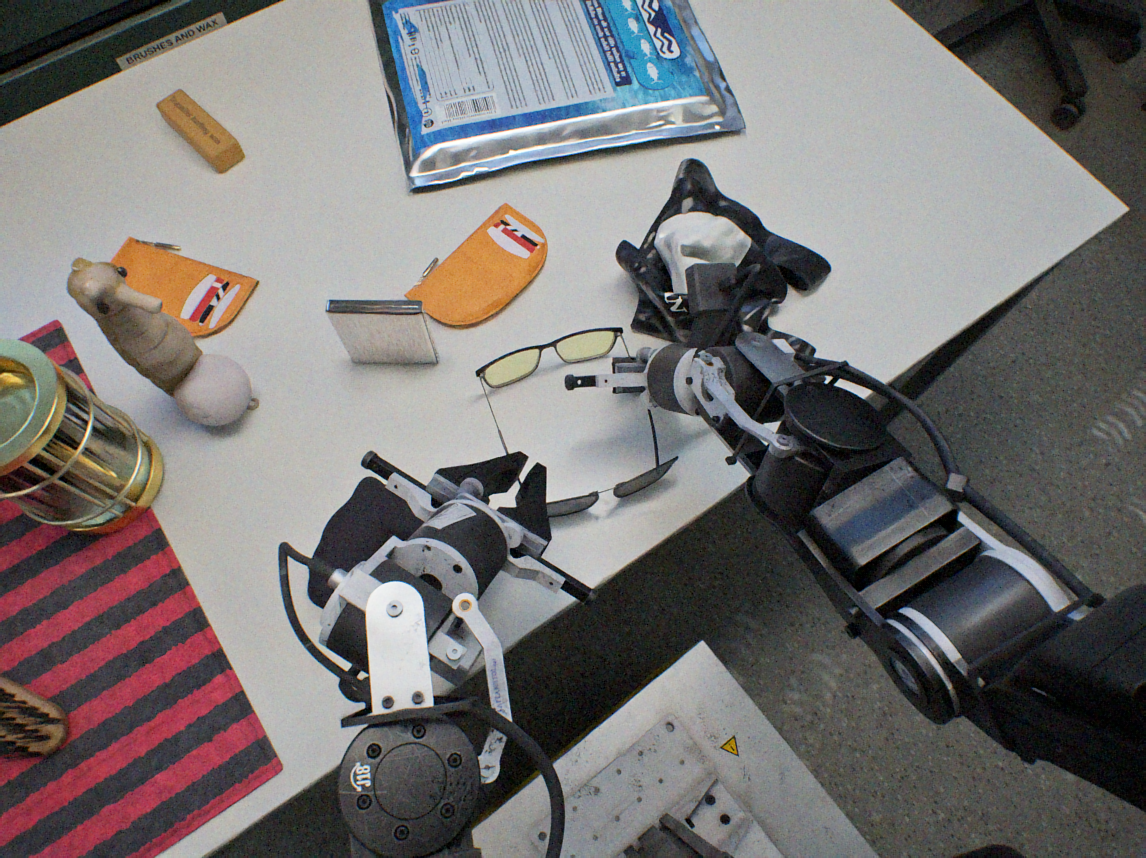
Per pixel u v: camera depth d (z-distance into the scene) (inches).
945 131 33.45
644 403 23.86
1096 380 60.73
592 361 28.61
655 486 26.81
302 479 26.57
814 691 51.13
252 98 33.14
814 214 31.48
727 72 34.41
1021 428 58.93
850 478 16.68
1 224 30.34
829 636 52.54
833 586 16.59
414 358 27.80
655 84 32.31
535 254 29.78
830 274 30.38
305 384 27.96
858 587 17.69
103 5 39.79
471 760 13.44
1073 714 10.69
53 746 22.47
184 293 28.63
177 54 34.07
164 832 22.13
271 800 22.71
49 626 24.28
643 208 31.36
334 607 14.75
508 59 32.57
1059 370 60.98
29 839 21.93
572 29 33.35
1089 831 48.14
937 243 31.11
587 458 27.14
